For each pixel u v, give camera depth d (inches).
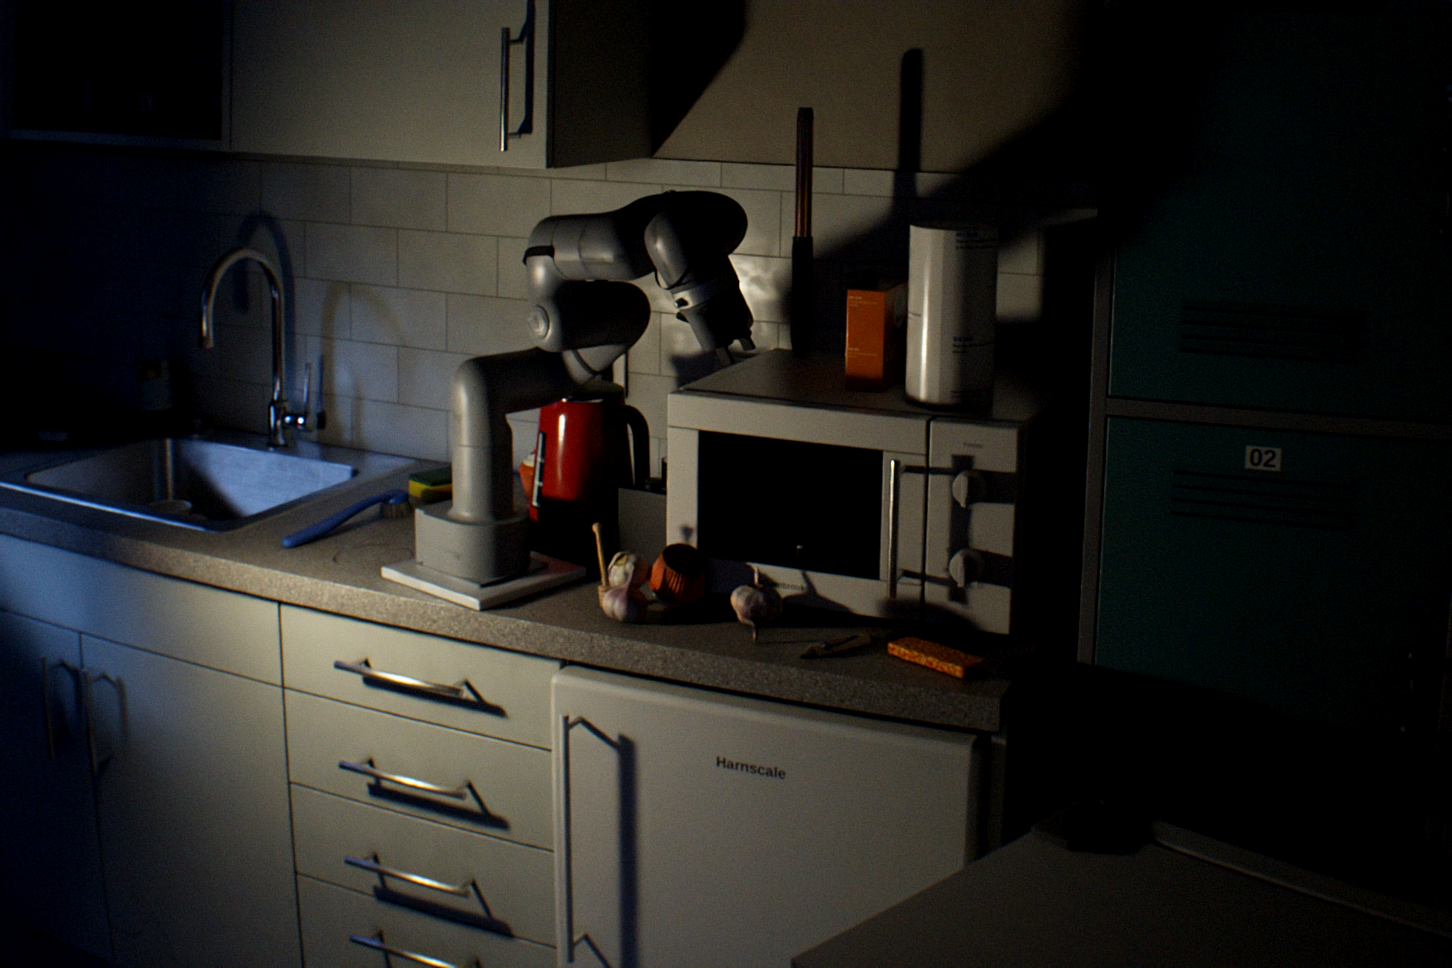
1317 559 71.91
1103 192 74.62
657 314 102.21
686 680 75.57
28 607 92.93
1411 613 70.53
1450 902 70.31
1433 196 69.58
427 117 92.38
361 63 93.81
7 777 94.87
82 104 106.26
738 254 100.14
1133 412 74.57
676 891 76.38
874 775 72.54
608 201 103.03
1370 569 71.11
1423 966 50.77
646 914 77.04
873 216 97.06
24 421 112.56
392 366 109.32
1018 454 76.43
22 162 120.95
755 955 75.09
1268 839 73.08
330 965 86.29
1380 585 70.97
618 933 77.66
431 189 107.56
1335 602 71.69
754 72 99.50
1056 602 83.48
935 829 71.64
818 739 73.40
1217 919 54.76
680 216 72.49
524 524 83.90
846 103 97.58
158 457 110.09
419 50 92.38
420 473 100.38
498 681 81.05
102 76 106.09
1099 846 60.67
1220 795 73.80
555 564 85.82
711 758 75.33
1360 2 70.28
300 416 108.56
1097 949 52.86
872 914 72.90
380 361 109.65
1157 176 73.74
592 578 85.48
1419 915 54.32
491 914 82.12
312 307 111.45
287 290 112.15
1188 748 74.26
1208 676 73.82
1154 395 74.20
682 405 82.21
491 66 90.77
